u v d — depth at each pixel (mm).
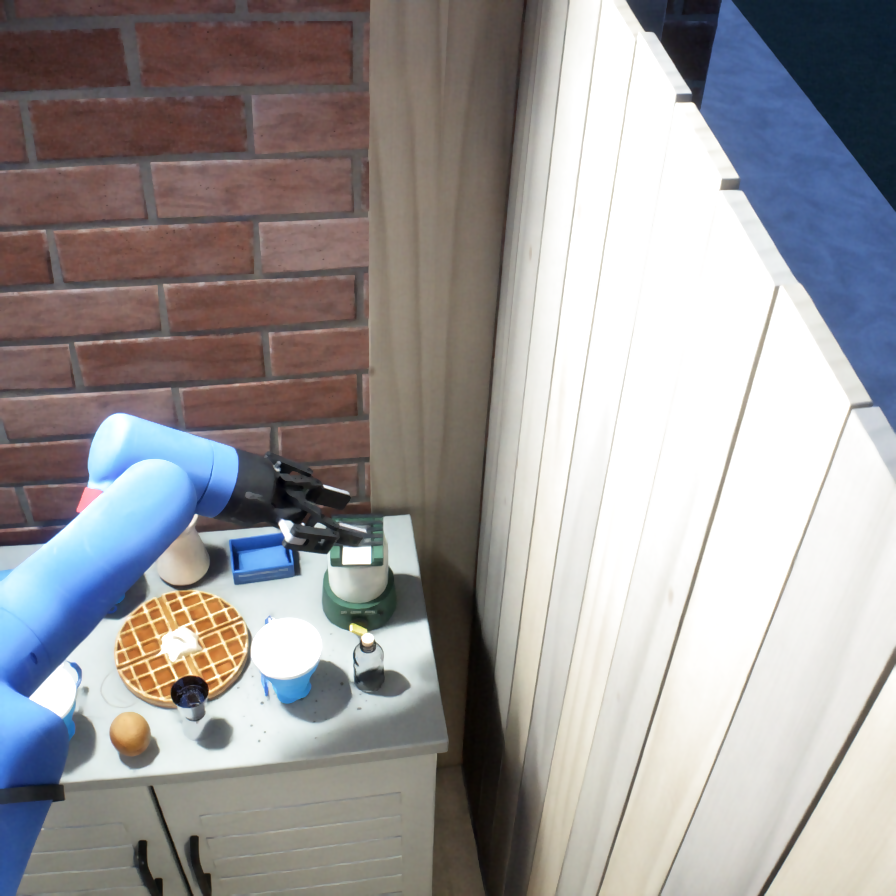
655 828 899
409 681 1426
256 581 1514
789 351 612
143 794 1311
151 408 1432
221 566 1529
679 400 790
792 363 609
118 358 1370
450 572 1789
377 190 1315
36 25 1092
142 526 919
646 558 885
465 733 2093
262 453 1528
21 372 1346
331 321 1422
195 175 1242
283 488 1160
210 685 1364
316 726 1354
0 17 1073
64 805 1291
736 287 678
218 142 1226
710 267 719
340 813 1445
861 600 538
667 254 803
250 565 1524
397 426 1559
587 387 1046
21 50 1102
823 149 4428
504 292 1423
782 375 622
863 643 537
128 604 1454
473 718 1963
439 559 1762
